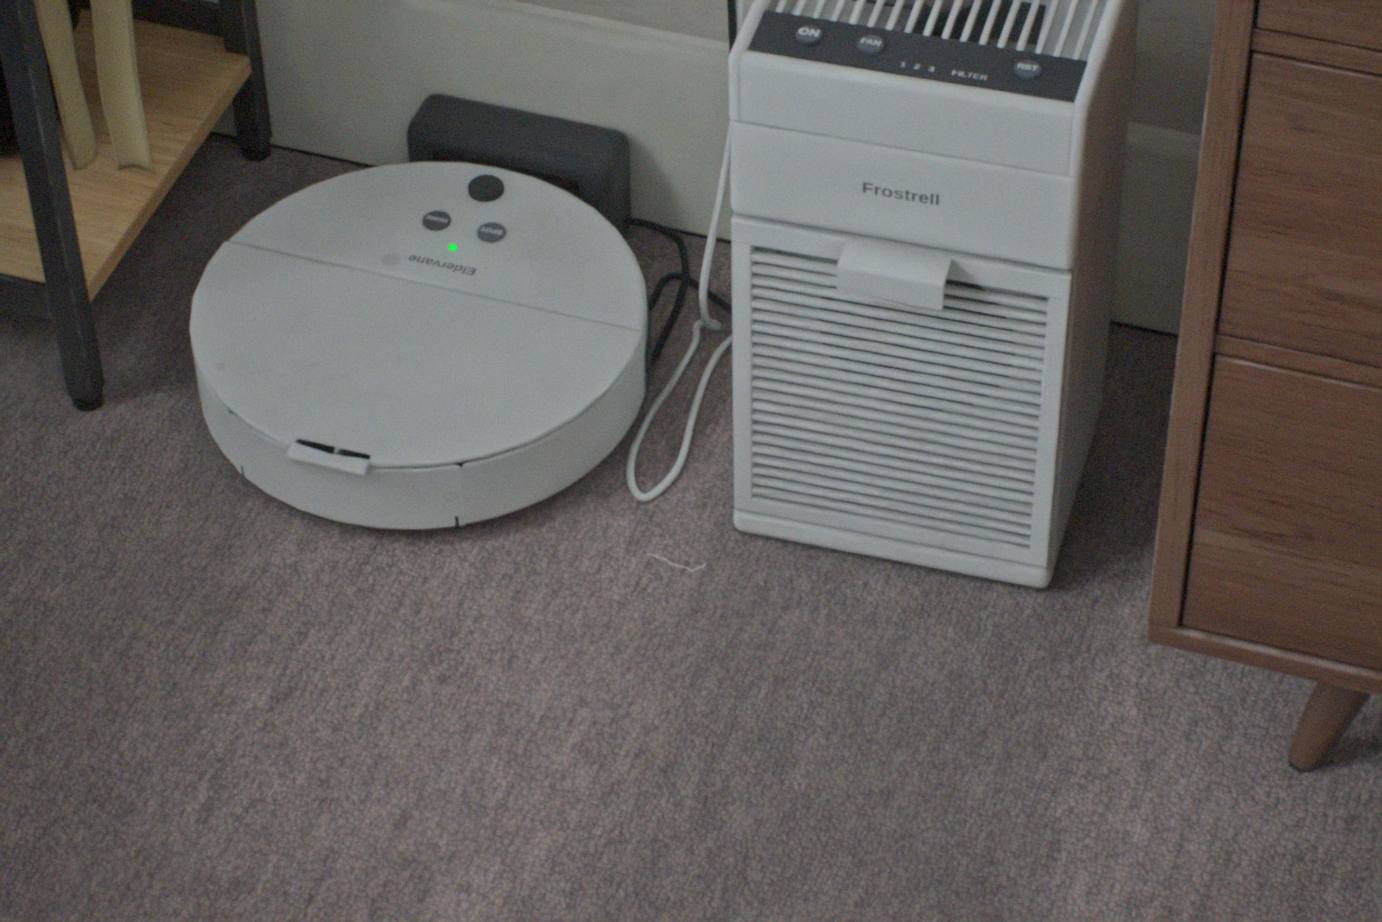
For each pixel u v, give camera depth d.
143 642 2.421
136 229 2.587
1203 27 2.449
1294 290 1.970
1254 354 2.014
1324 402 2.020
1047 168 2.169
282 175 2.784
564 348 2.503
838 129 2.194
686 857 2.276
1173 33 2.461
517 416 2.453
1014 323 2.269
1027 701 2.370
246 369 2.492
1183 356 2.028
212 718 2.369
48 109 2.398
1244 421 2.051
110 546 2.488
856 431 2.379
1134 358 2.616
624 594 2.447
